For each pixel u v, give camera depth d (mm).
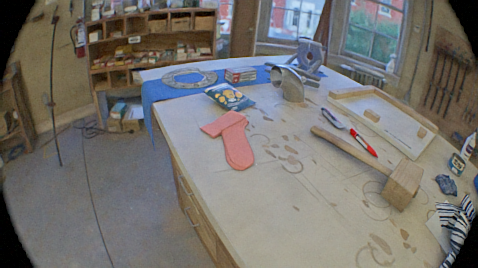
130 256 1032
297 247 332
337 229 361
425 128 705
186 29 1732
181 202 1277
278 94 829
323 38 2509
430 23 1642
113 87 1860
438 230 321
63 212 1143
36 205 1094
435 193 424
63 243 946
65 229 1038
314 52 1027
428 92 2038
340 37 2558
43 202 1145
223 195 420
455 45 1478
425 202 401
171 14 1768
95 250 995
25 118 1555
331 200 421
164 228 1242
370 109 717
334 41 2620
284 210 399
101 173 1538
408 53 2156
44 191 1233
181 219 1317
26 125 1543
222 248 752
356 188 450
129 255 1036
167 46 2055
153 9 1572
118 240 1101
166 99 734
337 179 473
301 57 1089
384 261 291
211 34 2000
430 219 353
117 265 959
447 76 1745
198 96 765
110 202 1328
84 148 1754
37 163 1458
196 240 1204
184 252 1125
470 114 1493
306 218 384
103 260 957
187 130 590
